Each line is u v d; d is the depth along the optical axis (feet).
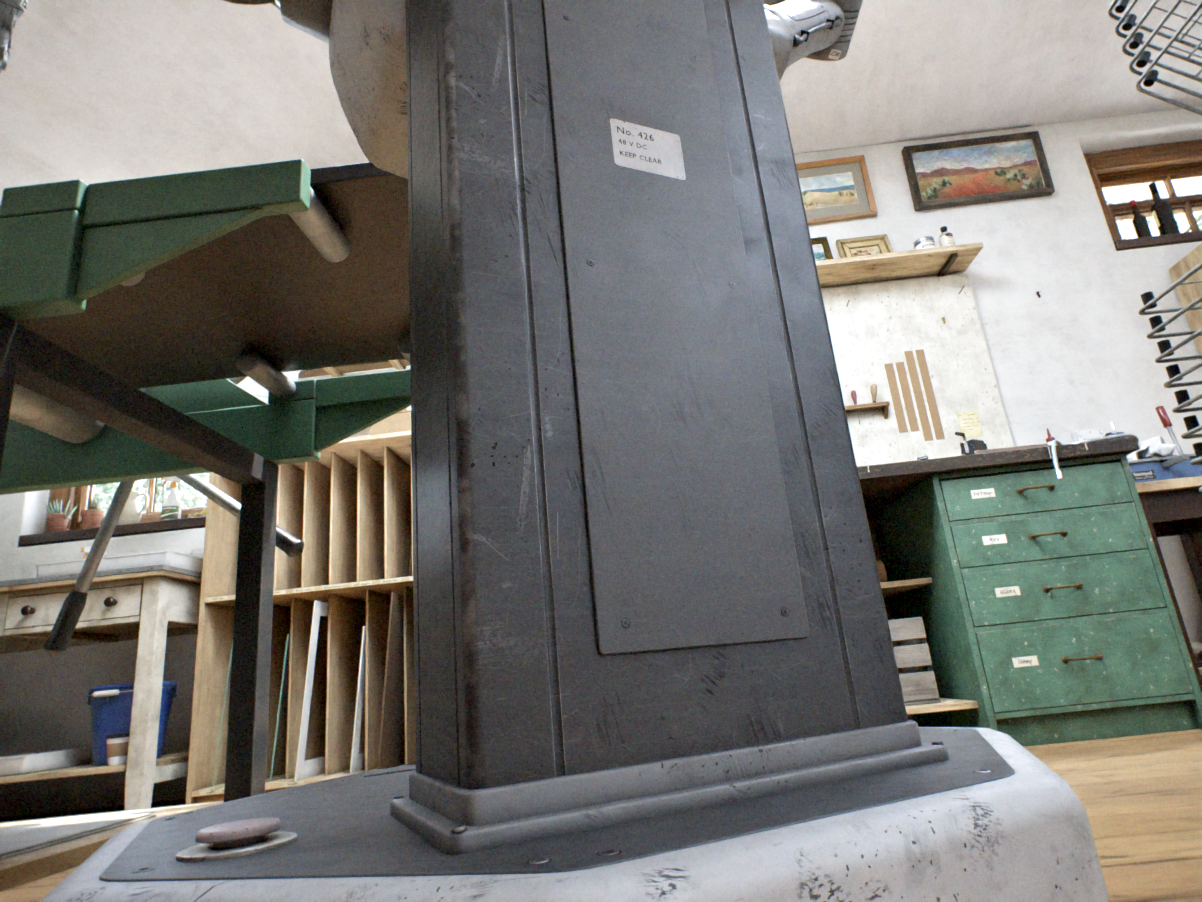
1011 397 11.019
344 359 3.947
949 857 0.864
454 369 1.132
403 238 2.966
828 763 1.152
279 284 3.196
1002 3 9.965
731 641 1.159
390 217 2.830
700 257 1.390
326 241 2.736
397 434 9.518
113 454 4.024
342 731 9.169
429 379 1.295
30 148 10.702
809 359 1.435
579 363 1.204
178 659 10.503
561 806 0.972
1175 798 4.602
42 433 4.083
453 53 1.307
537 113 1.343
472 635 1.006
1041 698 7.447
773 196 1.541
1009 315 11.410
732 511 1.238
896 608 9.854
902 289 11.502
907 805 0.916
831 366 1.455
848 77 10.961
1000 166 12.078
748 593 1.200
